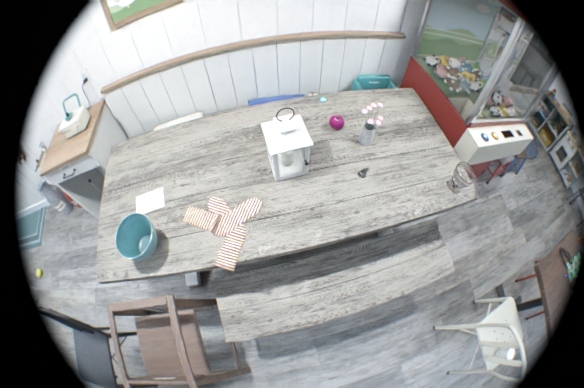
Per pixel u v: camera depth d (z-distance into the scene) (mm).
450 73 1299
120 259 871
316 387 1268
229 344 1385
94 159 1104
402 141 1166
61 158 988
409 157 1124
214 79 1389
